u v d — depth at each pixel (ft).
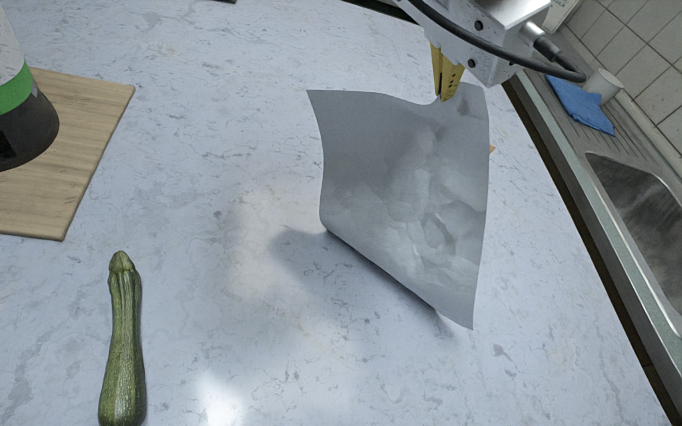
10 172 1.233
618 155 3.122
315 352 1.272
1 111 1.122
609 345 1.752
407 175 1.291
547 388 1.480
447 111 1.112
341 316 1.388
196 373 1.103
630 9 4.211
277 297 1.350
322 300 1.402
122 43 1.906
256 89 2.024
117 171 1.429
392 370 1.322
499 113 2.850
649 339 1.888
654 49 3.871
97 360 1.023
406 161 1.281
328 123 1.364
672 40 3.692
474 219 1.143
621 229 2.349
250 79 2.062
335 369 1.258
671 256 2.995
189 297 1.239
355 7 3.195
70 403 0.938
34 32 1.738
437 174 1.208
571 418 1.428
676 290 2.908
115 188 1.382
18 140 1.217
